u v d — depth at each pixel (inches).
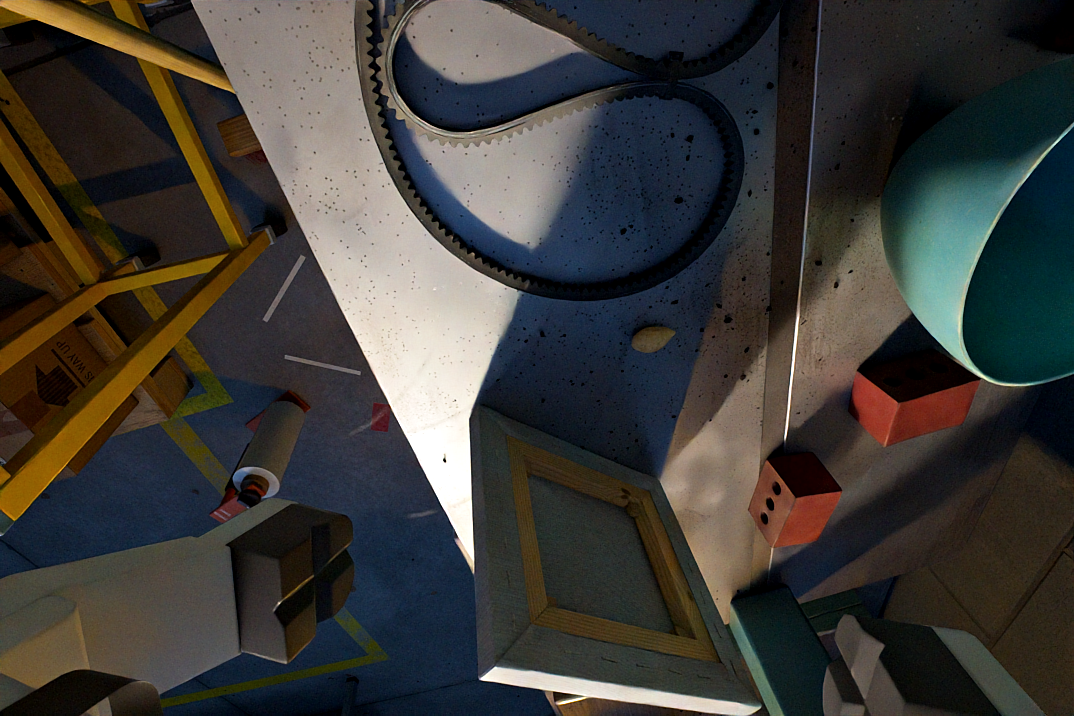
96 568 2.26
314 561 2.94
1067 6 10.84
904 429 15.51
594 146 11.48
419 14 9.62
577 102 10.45
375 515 63.75
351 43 9.74
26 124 35.26
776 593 23.61
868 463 19.47
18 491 16.05
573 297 13.08
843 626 2.47
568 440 16.60
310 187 11.19
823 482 17.24
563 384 15.26
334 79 10.06
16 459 16.85
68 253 33.54
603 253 13.02
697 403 16.40
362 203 11.54
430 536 67.37
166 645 2.44
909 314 15.45
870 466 19.60
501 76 10.43
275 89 10.01
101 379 21.15
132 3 26.83
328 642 79.59
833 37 10.72
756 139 11.82
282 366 49.89
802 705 19.63
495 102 10.70
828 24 10.56
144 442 52.95
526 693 99.02
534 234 12.50
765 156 12.08
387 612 76.53
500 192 11.82
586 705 29.25
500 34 9.99
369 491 61.20
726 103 11.27
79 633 1.99
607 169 11.82
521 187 11.81
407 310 13.23
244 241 35.28
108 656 2.25
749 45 10.17
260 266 43.90
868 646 2.24
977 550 24.26
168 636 2.44
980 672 2.00
